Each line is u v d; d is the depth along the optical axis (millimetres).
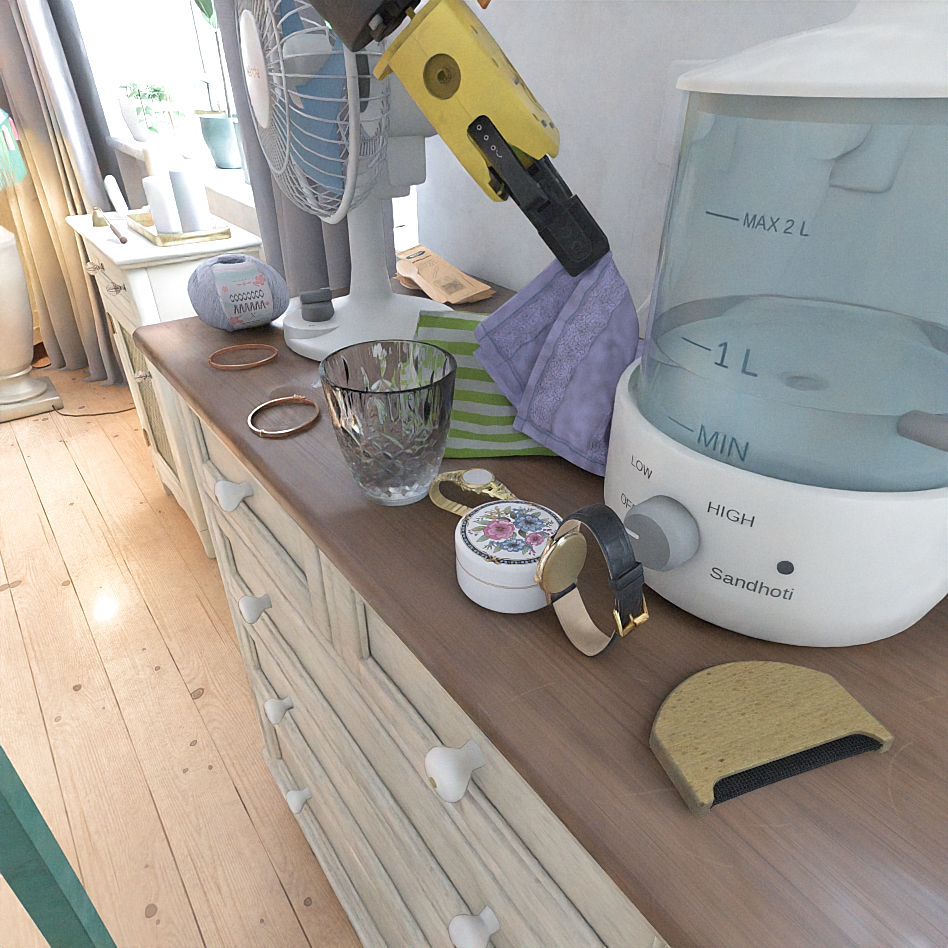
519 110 367
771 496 278
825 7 492
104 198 2219
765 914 229
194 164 1787
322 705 670
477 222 882
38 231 2431
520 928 410
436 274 813
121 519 1833
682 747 272
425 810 492
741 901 232
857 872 241
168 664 1400
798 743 274
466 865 456
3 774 598
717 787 261
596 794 264
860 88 211
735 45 550
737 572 304
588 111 684
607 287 455
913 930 226
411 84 370
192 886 1033
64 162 2163
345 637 515
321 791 817
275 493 463
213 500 770
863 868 242
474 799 412
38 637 1467
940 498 270
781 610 304
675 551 299
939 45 217
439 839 514
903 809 261
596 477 461
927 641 334
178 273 1348
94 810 1136
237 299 665
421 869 553
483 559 330
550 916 367
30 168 2313
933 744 285
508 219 832
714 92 247
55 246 2437
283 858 1066
